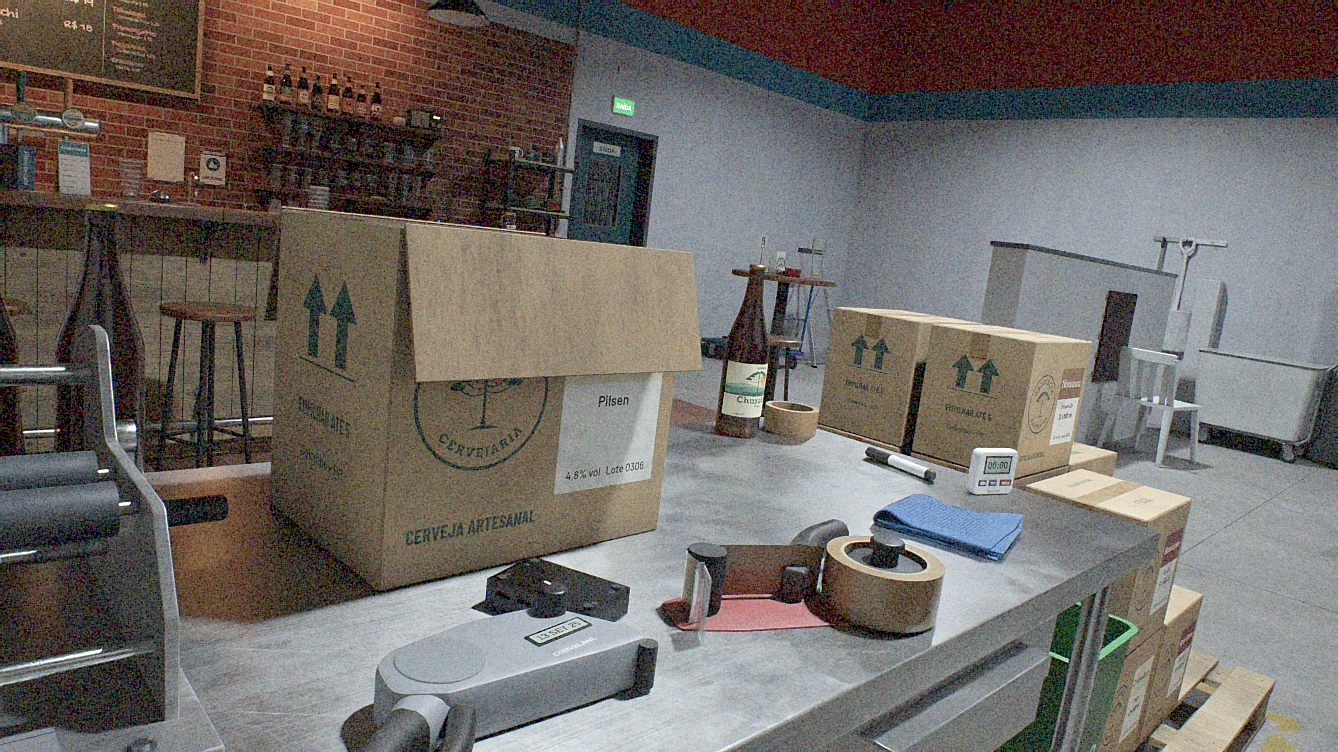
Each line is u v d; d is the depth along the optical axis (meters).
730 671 0.628
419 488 0.695
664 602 0.731
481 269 0.683
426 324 0.643
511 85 6.809
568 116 7.239
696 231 8.549
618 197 7.982
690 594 0.708
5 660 0.509
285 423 0.817
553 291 0.733
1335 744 2.279
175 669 0.472
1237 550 4.052
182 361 3.486
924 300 9.616
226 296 3.554
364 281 0.687
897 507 1.034
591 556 0.820
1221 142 7.394
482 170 6.783
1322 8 6.803
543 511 0.796
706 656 0.647
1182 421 7.557
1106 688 1.414
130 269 3.301
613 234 8.032
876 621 0.721
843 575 0.737
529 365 0.708
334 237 0.726
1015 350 1.782
